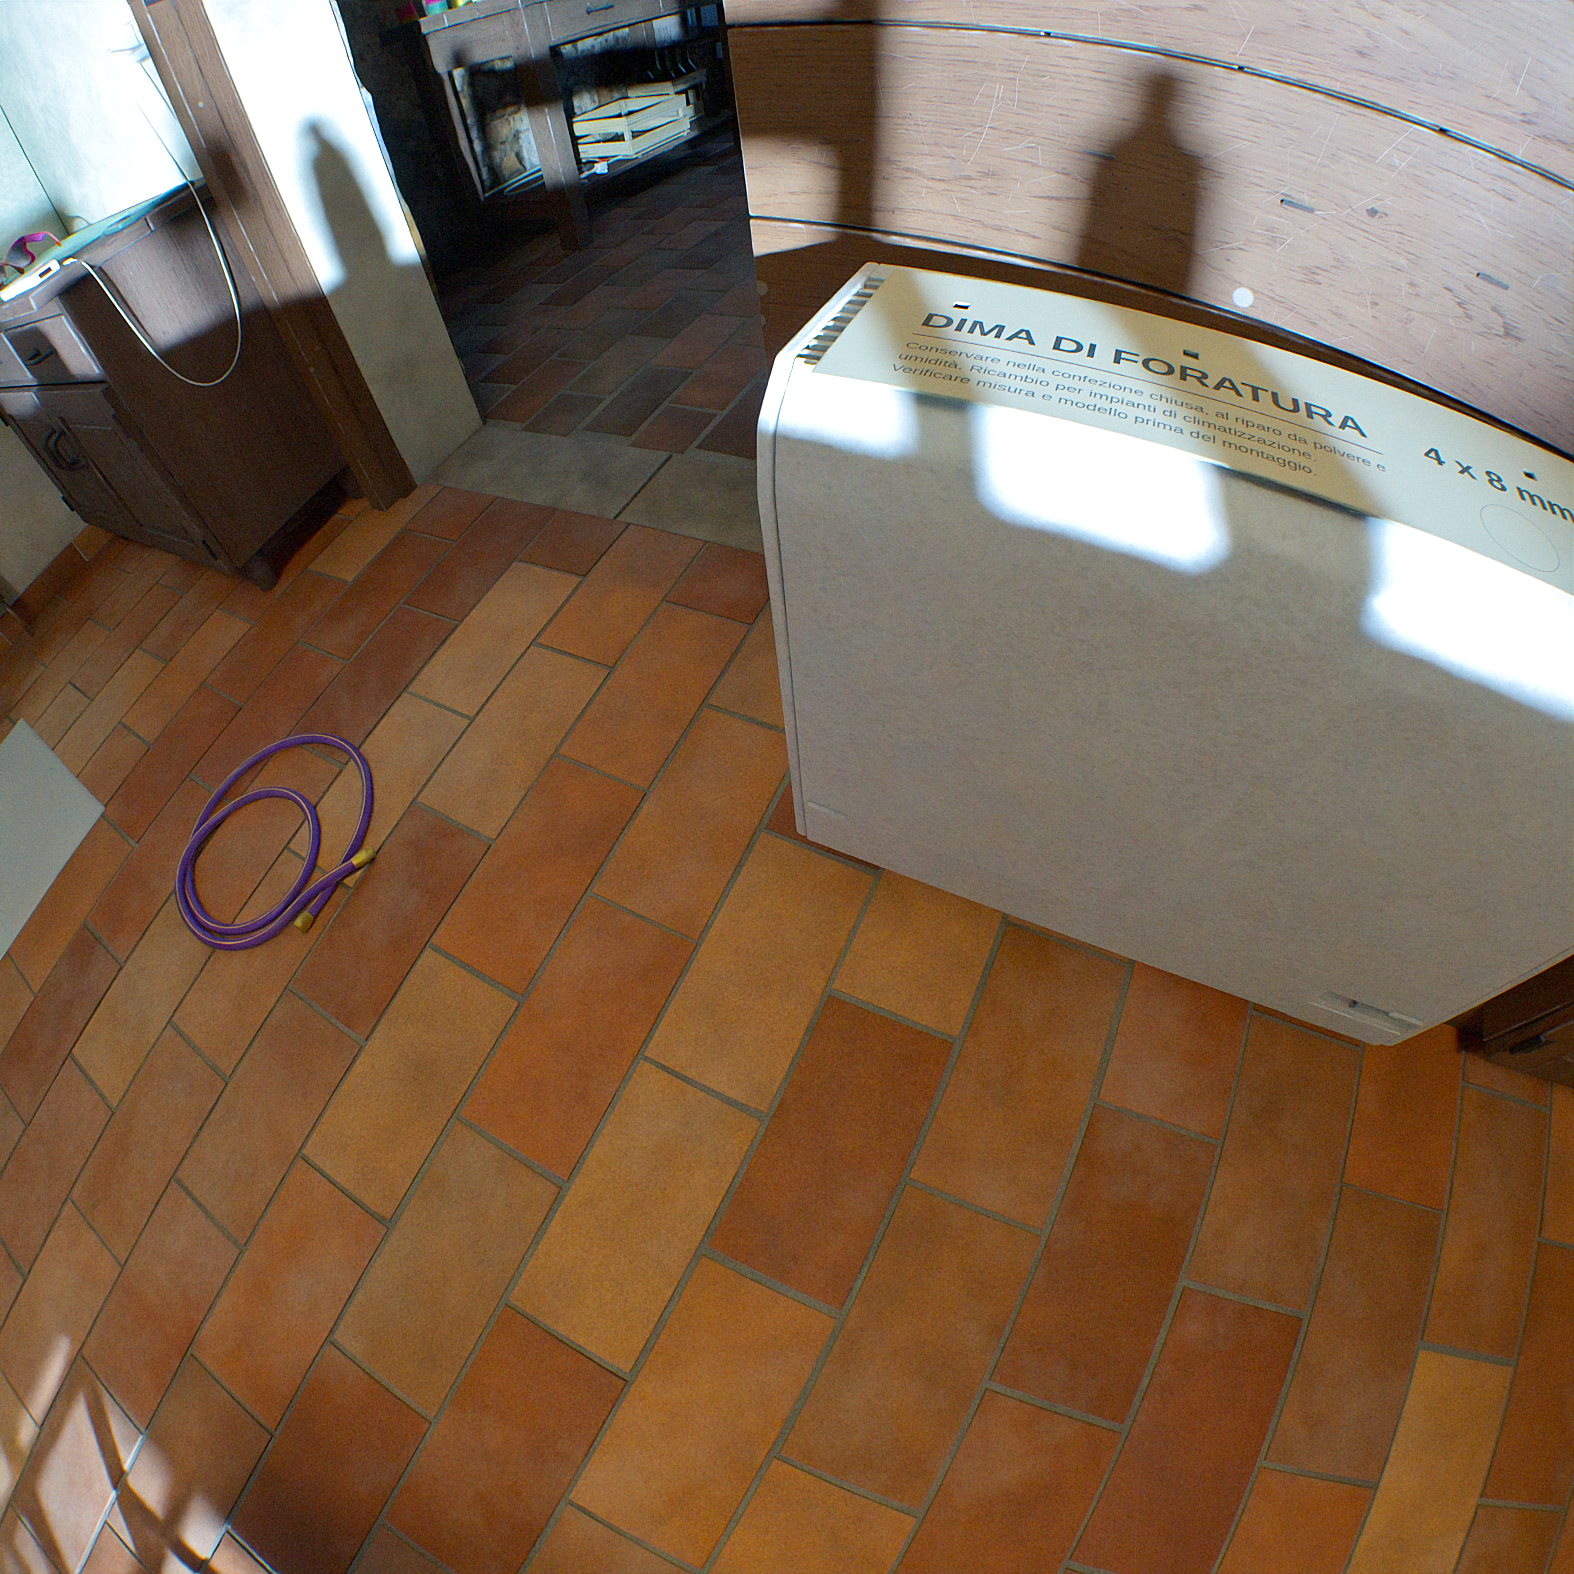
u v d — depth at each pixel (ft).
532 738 3.443
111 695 4.085
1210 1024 2.403
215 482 3.673
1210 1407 1.694
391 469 4.503
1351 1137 2.077
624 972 2.789
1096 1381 1.821
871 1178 2.293
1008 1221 2.164
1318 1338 1.731
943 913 2.778
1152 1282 1.964
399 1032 2.724
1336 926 1.681
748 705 3.409
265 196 2.930
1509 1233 1.717
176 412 3.282
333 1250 2.259
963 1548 1.578
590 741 3.398
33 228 3.581
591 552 4.116
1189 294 1.458
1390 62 0.811
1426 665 1.046
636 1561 1.638
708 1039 2.619
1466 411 1.213
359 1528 1.678
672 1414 1.919
